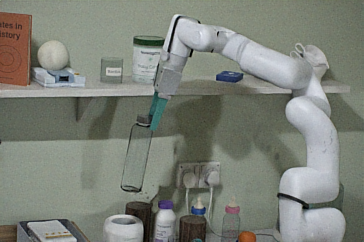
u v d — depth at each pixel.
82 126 2.993
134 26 2.979
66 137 2.982
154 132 3.089
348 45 3.283
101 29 2.941
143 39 2.865
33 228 2.883
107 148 3.042
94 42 2.943
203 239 2.888
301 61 2.503
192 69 3.086
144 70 2.884
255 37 3.143
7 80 2.756
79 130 2.992
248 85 2.980
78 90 2.749
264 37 3.155
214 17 3.072
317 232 2.403
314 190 2.395
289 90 3.007
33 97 2.912
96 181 3.054
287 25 3.176
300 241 2.395
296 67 2.459
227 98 3.158
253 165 3.254
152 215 3.157
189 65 3.079
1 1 2.806
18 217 2.985
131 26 2.975
